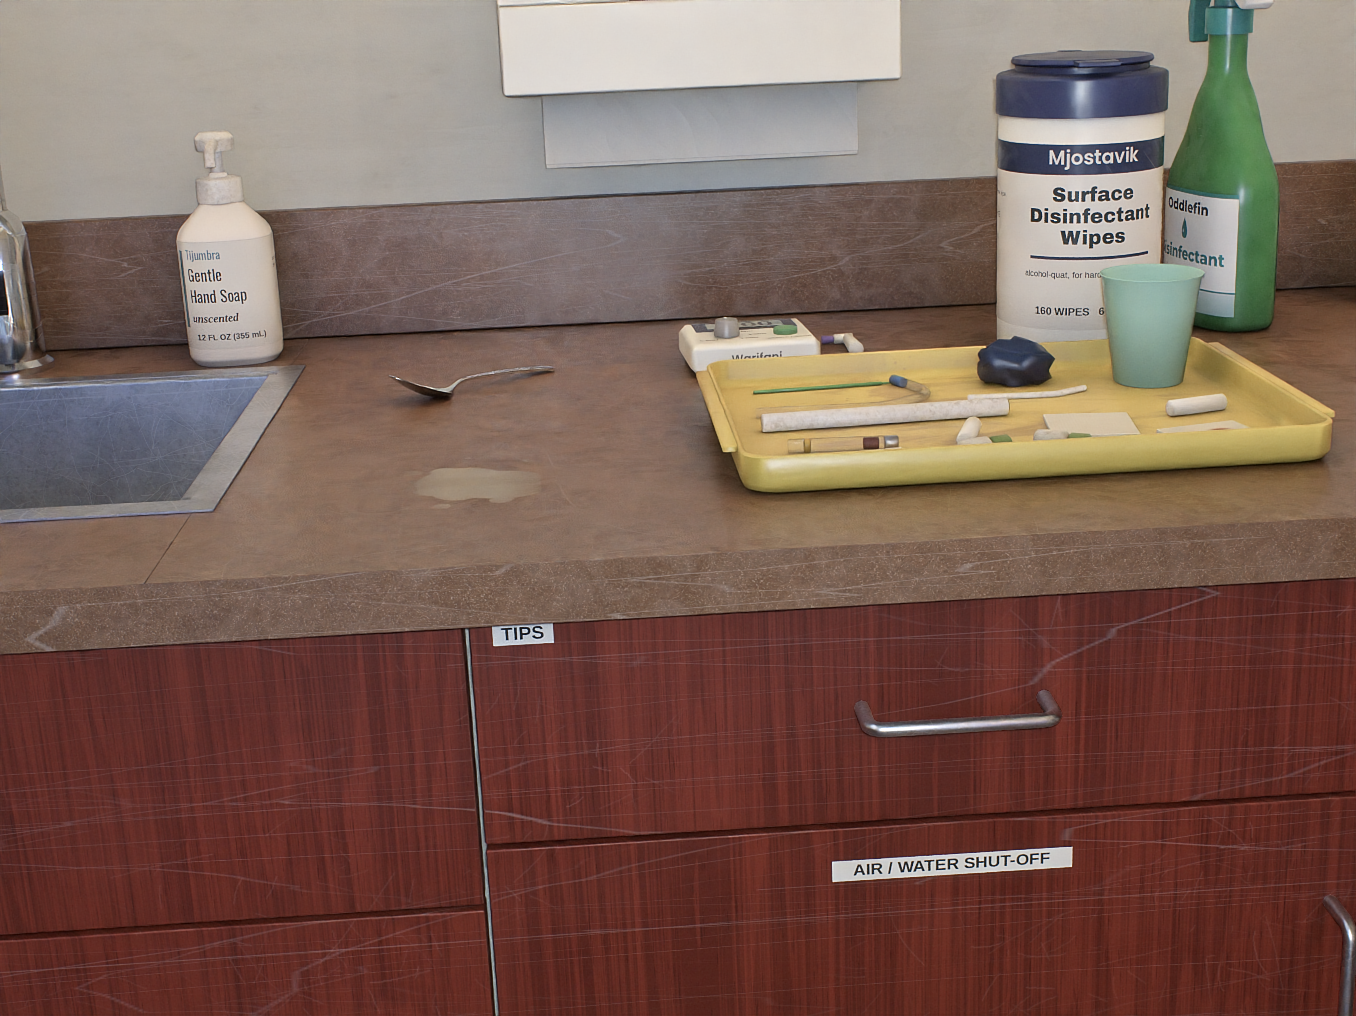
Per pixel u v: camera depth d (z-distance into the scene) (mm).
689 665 966
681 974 1018
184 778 968
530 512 994
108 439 1349
